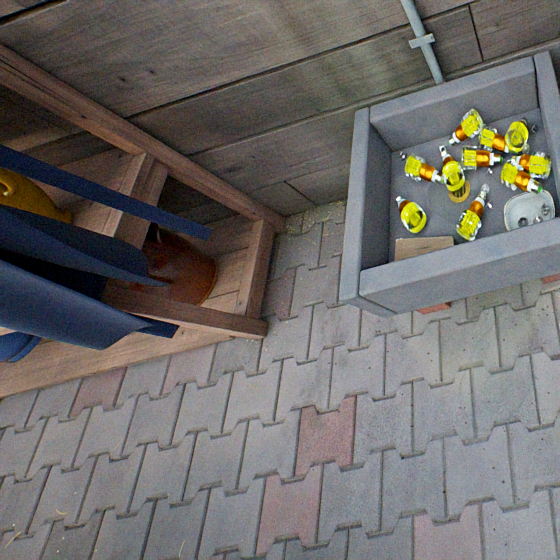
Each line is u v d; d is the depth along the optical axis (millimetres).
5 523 1061
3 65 660
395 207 920
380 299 740
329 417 1001
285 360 1097
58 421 1168
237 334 1061
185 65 764
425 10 760
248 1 681
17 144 854
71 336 654
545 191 828
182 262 1031
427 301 816
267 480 965
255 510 941
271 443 1004
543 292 1031
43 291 584
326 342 1095
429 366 1003
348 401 1008
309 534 894
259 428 1029
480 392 949
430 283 714
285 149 1027
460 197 893
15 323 582
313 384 1050
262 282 1170
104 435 1115
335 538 879
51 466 1112
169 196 1108
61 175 605
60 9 637
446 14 780
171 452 1050
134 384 1168
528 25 839
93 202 841
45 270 663
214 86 818
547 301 1011
